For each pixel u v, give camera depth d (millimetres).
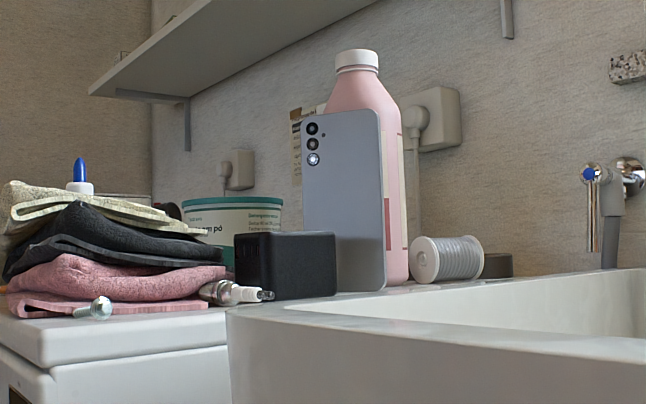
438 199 913
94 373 331
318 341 226
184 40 1182
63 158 1661
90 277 403
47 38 1659
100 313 358
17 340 359
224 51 1257
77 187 592
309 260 470
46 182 1628
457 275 621
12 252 484
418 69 950
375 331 202
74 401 323
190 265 459
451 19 897
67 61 1689
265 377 257
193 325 370
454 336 181
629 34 680
